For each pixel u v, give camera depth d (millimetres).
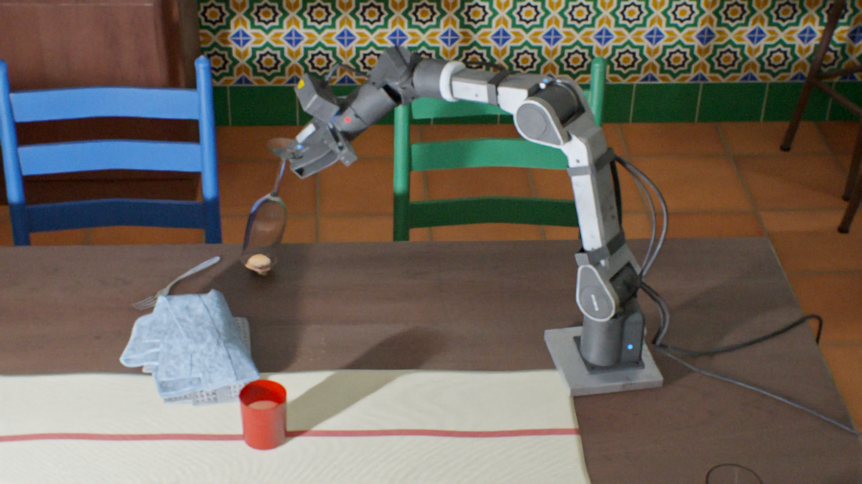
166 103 2659
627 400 2137
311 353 2212
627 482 1992
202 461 2007
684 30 4219
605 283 2076
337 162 4155
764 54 4279
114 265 2395
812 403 2141
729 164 4193
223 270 2390
